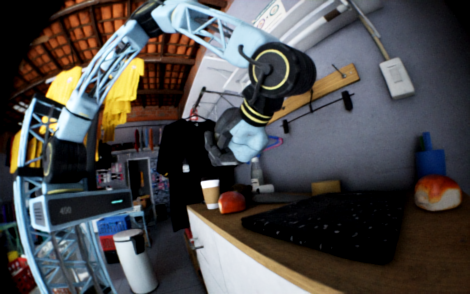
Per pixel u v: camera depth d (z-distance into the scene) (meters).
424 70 0.185
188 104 1.347
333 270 0.102
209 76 0.989
